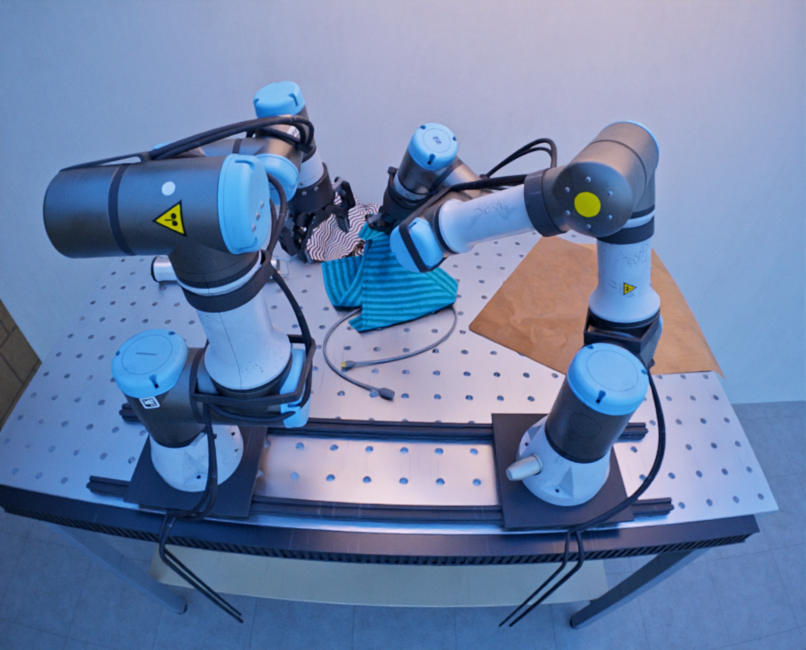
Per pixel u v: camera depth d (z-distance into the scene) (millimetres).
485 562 578
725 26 835
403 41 916
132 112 1003
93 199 296
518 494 588
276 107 517
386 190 710
